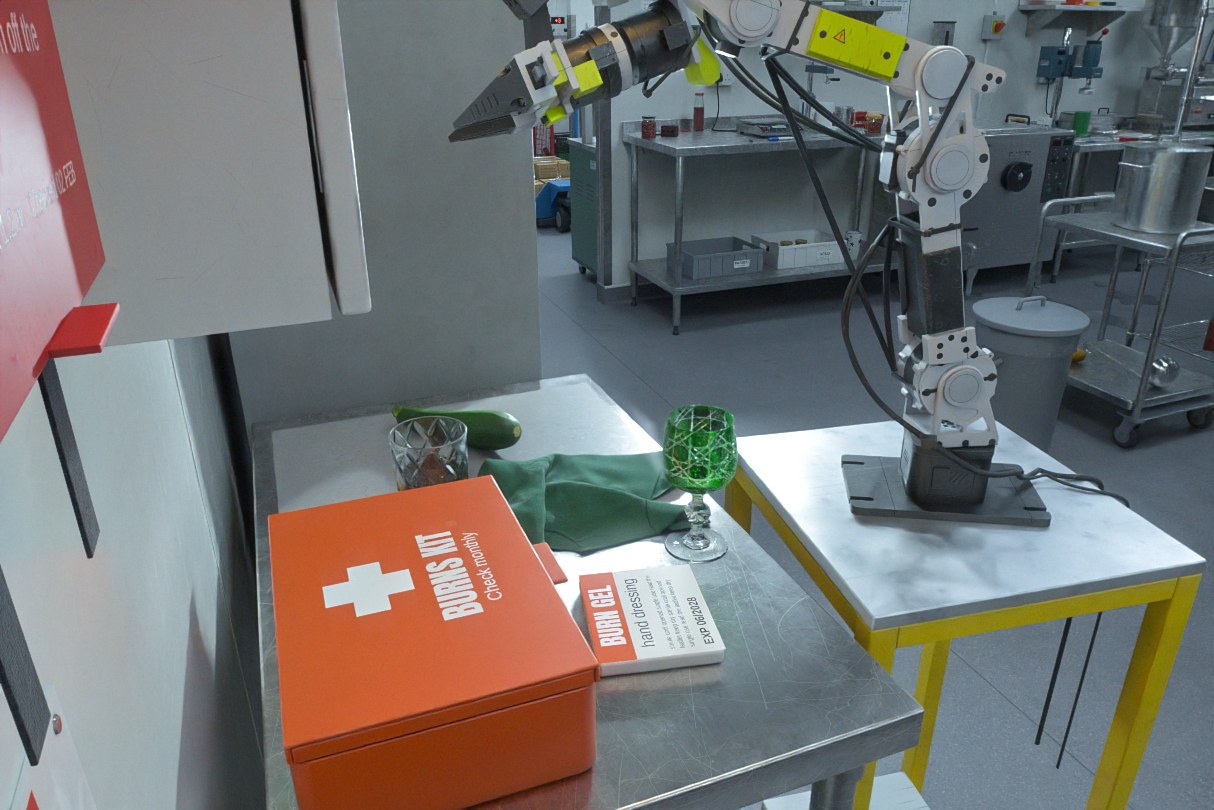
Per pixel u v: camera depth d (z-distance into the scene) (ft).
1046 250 16.157
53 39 0.902
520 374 4.540
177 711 1.868
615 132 14.530
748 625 2.614
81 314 0.797
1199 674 6.630
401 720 1.835
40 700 0.731
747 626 2.610
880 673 2.413
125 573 1.602
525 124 2.603
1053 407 9.670
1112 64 17.867
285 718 1.821
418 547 2.423
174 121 1.248
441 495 2.691
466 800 1.983
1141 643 3.009
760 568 2.888
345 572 2.313
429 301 4.218
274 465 3.593
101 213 1.256
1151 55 18.166
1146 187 9.718
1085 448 10.223
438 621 2.120
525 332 4.463
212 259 1.335
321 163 1.349
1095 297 15.875
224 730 2.507
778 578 2.835
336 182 1.363
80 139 1.213
